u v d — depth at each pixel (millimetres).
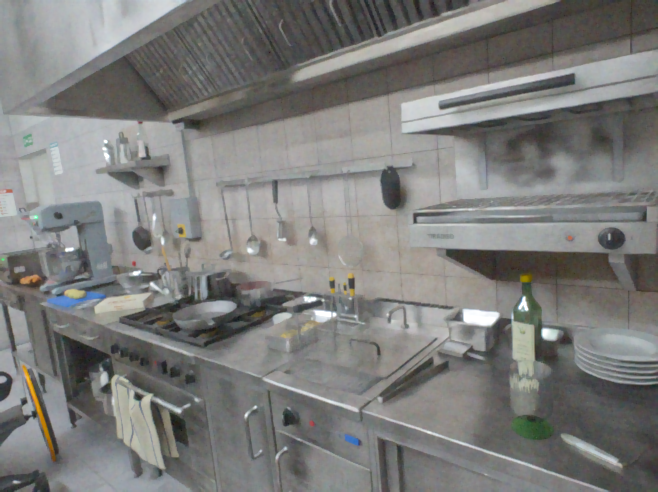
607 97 890
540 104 971
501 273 1560
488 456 925
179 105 2404
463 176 1477
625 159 1180
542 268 1468
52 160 4119
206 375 1655
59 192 4152
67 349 2962
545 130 1292
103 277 3205
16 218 4796
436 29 1397
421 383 1250
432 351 1477
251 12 1718
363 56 1585
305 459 1362
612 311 1357
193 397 1743
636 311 1316
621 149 1179
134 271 3112
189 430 1814
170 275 2538
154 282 2717
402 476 1173
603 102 1165
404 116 1189
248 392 1495
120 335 2038
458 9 1359
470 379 1246
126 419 2071
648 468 830
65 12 1345
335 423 1246
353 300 1860
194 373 1714
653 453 870
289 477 1432
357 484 1232
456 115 1096
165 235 2916
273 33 1749
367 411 1129
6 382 2426
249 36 1816
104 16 1197
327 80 1836
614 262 977
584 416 1016
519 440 951
